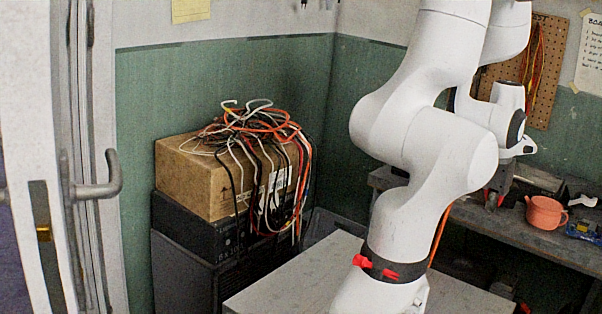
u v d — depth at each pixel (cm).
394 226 73.1
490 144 63.4
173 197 137.2
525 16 78.2
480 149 62.6
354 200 212.3
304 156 208.7
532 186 118.7
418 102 70.5
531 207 110.1
